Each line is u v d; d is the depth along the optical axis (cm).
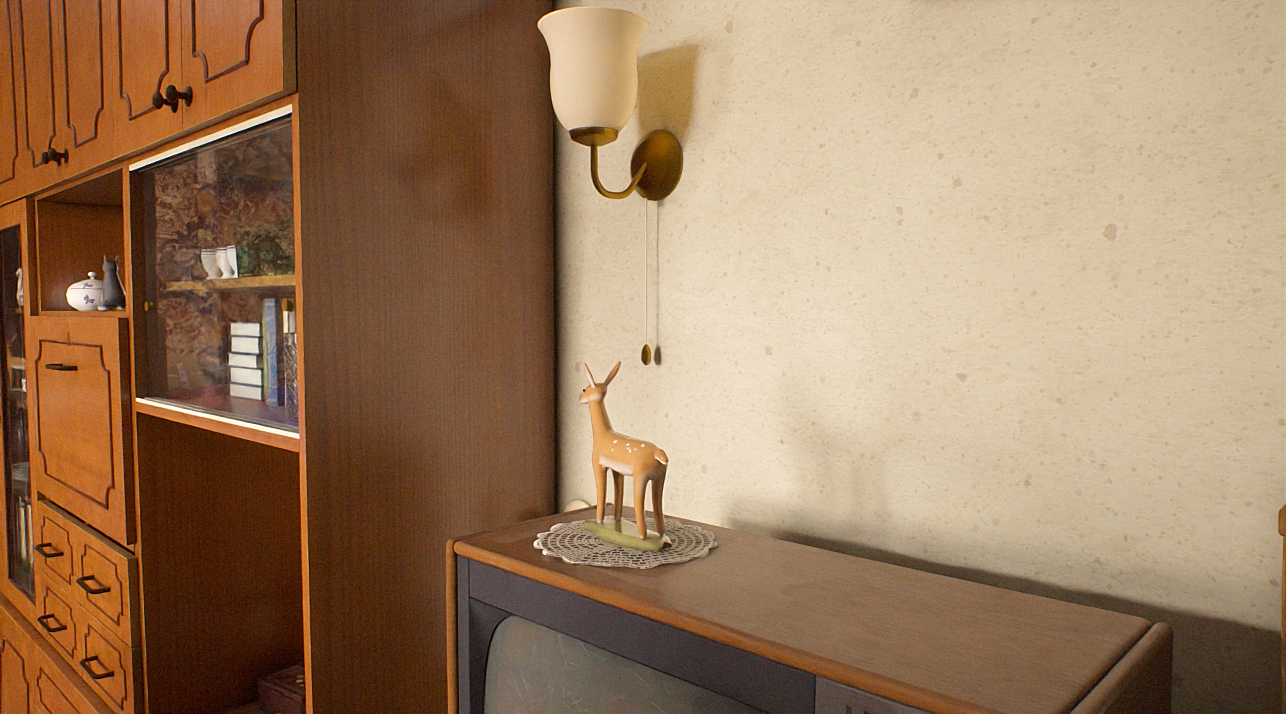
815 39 105.5
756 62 111.5
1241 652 77.8
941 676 55.2
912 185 97.6
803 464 108.9
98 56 158.7
